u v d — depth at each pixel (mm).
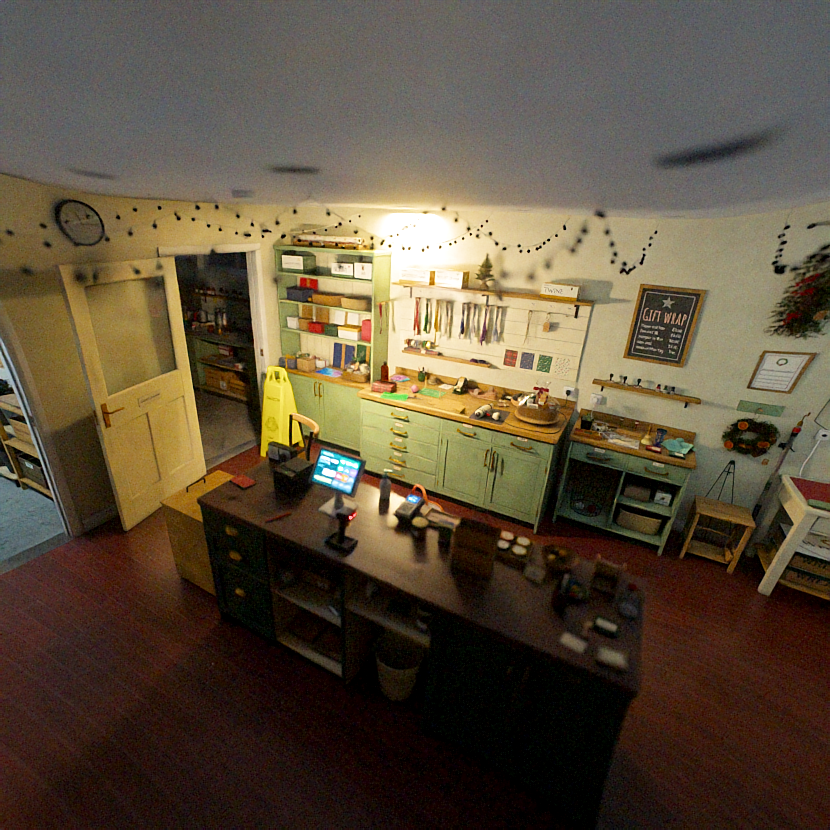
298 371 4810
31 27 451
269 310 4766
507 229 3689
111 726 2224
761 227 2938
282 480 2480
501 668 1782
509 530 3783
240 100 501
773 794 2199
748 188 1371
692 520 3542
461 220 3846
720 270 3084
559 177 1082
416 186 1579
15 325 2854
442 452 3921
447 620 1826
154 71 449
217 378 6261
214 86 461
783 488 3278
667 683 2523
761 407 3228
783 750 2351
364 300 559
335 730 2224
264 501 2436
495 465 3707
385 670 2267
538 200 1979
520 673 1731
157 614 2839
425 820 1907
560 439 3694
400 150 806
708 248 3075
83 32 417
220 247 4029
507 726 1874
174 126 663
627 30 334
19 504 3852
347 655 2349
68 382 3185
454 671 1926
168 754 2107
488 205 2698
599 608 1821
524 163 887
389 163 992
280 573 2388
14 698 2392
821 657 2833
